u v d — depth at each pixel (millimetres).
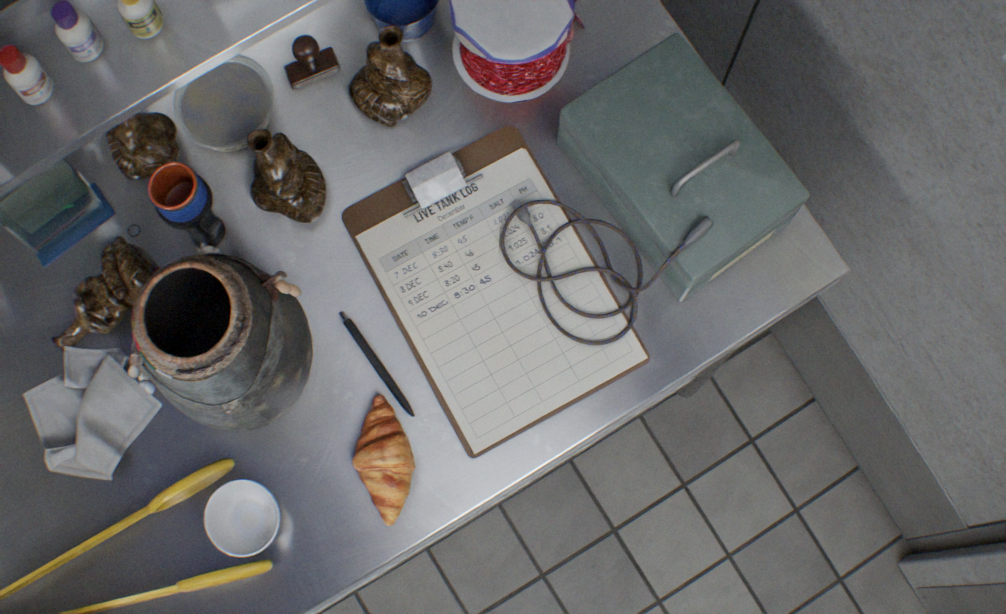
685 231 1210
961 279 1421
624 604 2089
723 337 1284
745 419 2168
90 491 1242
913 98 1300
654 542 2115
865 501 2131
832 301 1853
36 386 1270
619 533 2119
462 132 1340
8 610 1210
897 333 1686
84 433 1223
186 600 1215
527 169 1324
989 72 1133
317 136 1339
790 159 1710
